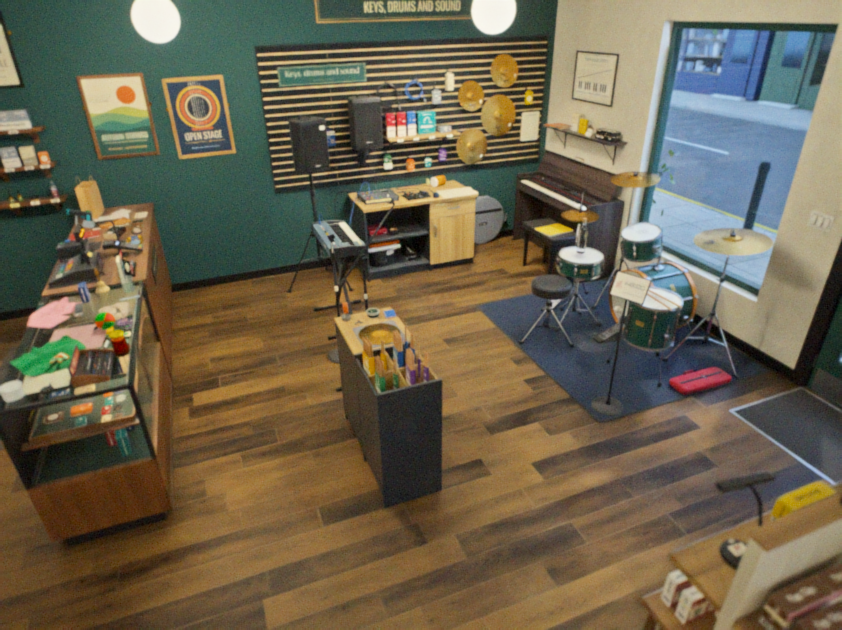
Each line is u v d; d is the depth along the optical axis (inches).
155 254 184.67
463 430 148.88
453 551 115.57
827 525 55.04
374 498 128.64
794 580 59.51
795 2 143.87
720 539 67.14
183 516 124.96
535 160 261.11
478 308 208.99
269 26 197.95
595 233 218.98
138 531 121.48
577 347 183.69
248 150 213.87
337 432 149.16
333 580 110.15
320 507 126.59
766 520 69.45
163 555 115.94
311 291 225.04
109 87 188.27
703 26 174.58
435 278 233.60
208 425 152.69
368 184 227.14
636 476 132.96
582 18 220.40
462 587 108.27
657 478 132.24
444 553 115.18
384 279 233.73
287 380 170.76
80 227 142.52
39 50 177.28
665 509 124.01
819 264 151.42
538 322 198.82
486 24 127.94
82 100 187.42
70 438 107.37
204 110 201.93
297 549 116.72
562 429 148.41
